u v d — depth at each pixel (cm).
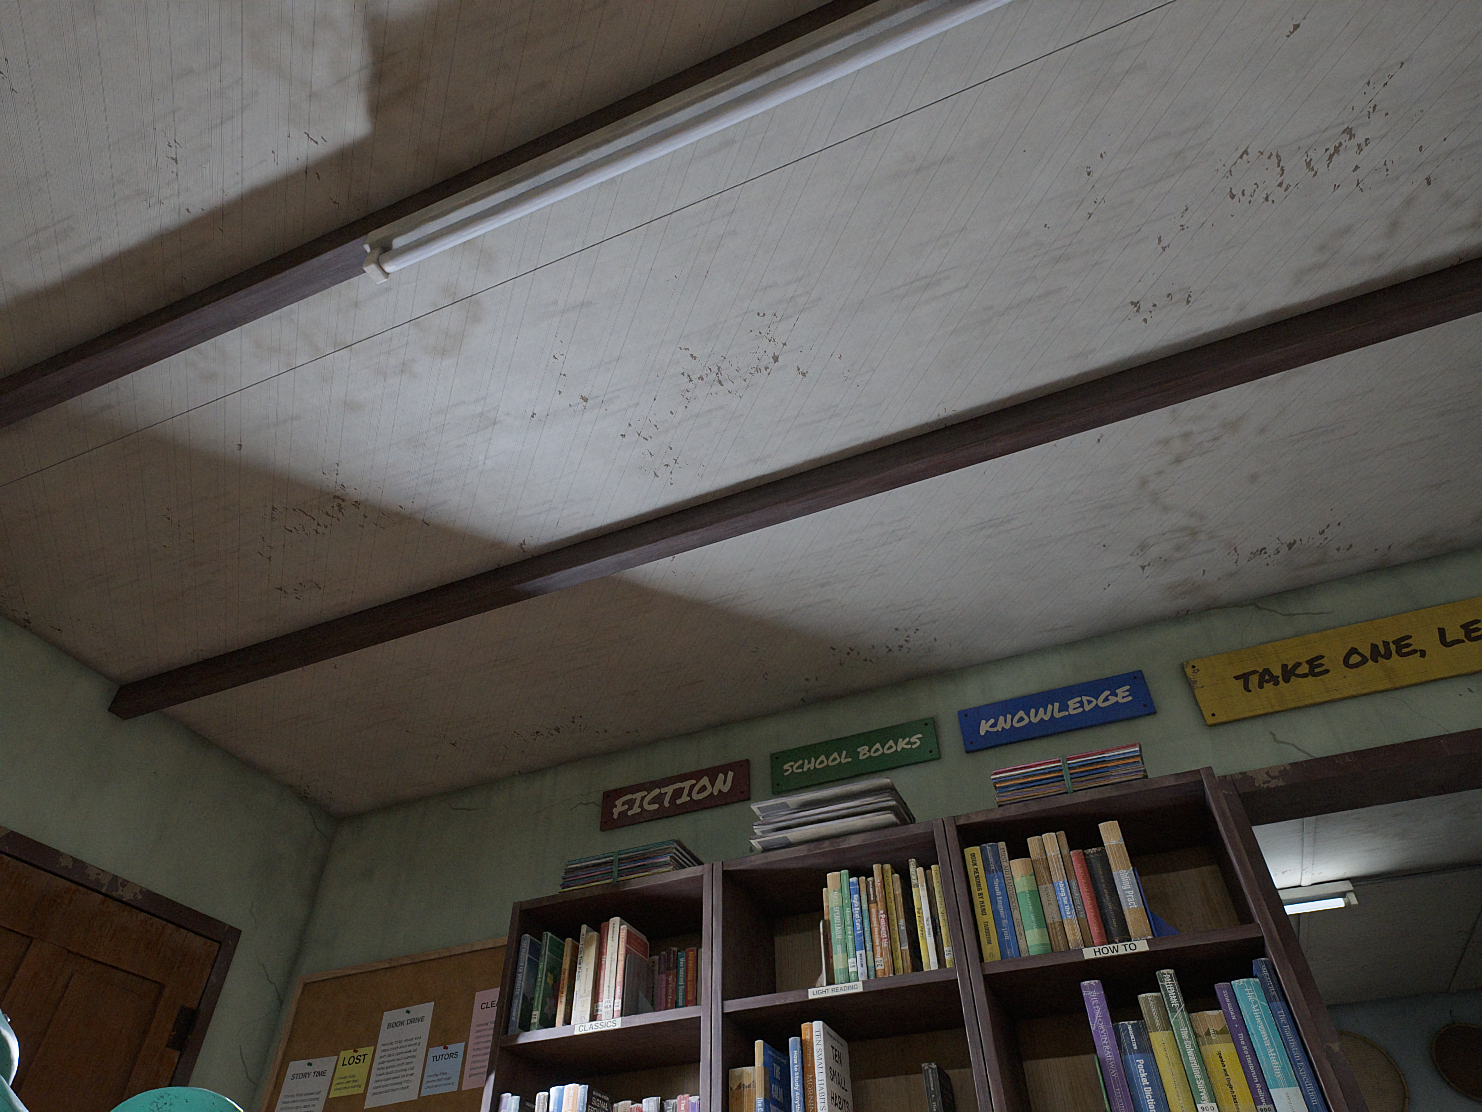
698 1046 187.8
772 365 162.7
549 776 262.4
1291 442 178.0
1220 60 127.1
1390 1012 424.0
